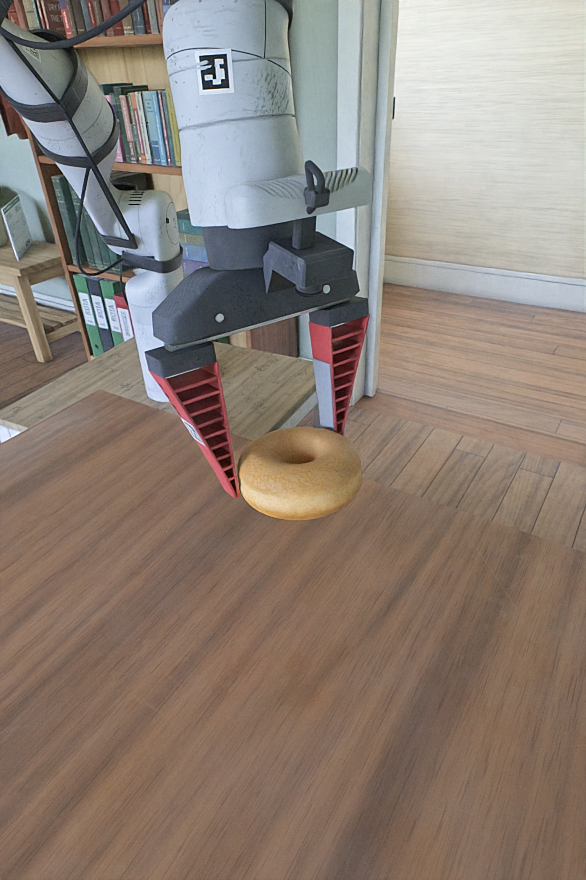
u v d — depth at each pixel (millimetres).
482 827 327
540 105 2649
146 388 1008
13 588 486
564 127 2640
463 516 538
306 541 518
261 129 319
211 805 340
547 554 494
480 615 444
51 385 1062
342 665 412
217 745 369
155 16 1620
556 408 2197
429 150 2988
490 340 2725
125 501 575
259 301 371
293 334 2204
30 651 434
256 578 484
